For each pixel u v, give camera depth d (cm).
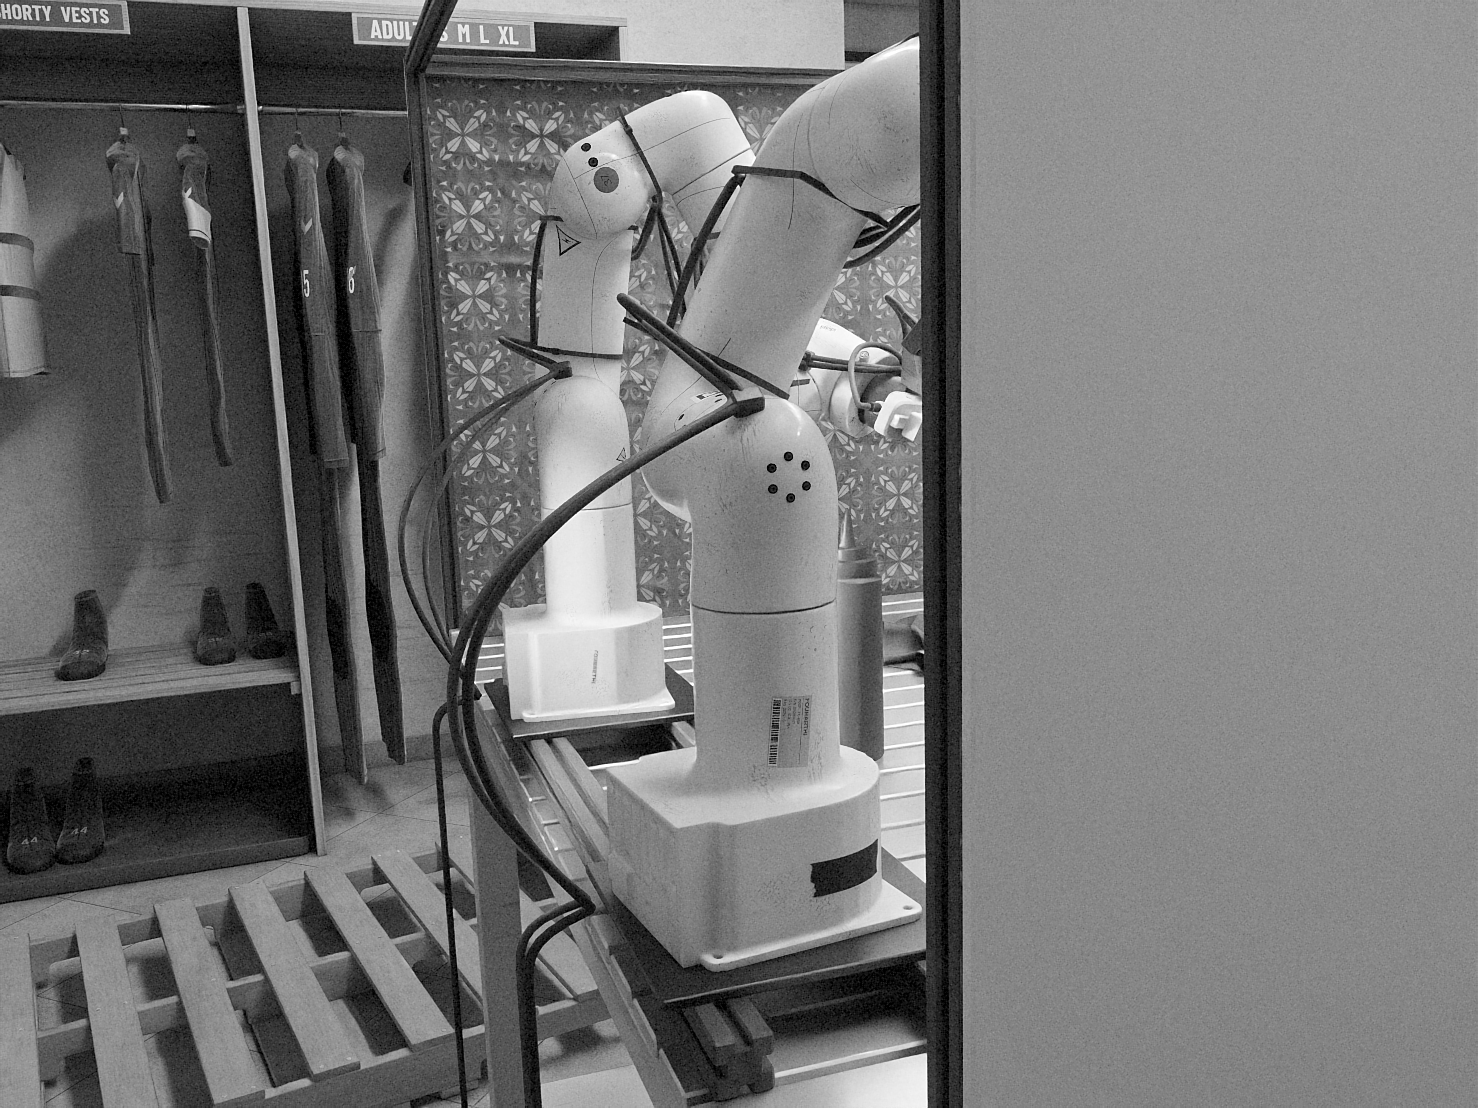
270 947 235.0
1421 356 32.6
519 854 290.8
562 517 59.6
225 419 300.1
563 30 301.8
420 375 356.0
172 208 328.2
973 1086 31.7
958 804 31.1
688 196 107.3
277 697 355.7
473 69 144.0
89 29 262.4
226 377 338.7
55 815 335.8
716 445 65.7
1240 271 30.5
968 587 29.6
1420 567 33.7
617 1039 220.9
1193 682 31.9
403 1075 200.7
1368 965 35.3
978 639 29.7
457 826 320.7
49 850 303.4
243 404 341.2
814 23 380.1
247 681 294.8
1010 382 28.9
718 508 65.5
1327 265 31.2
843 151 68.0
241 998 225.2
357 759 318.7
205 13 275.9
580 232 111.3
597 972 84.4
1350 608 33.1
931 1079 33.9
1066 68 28.2
